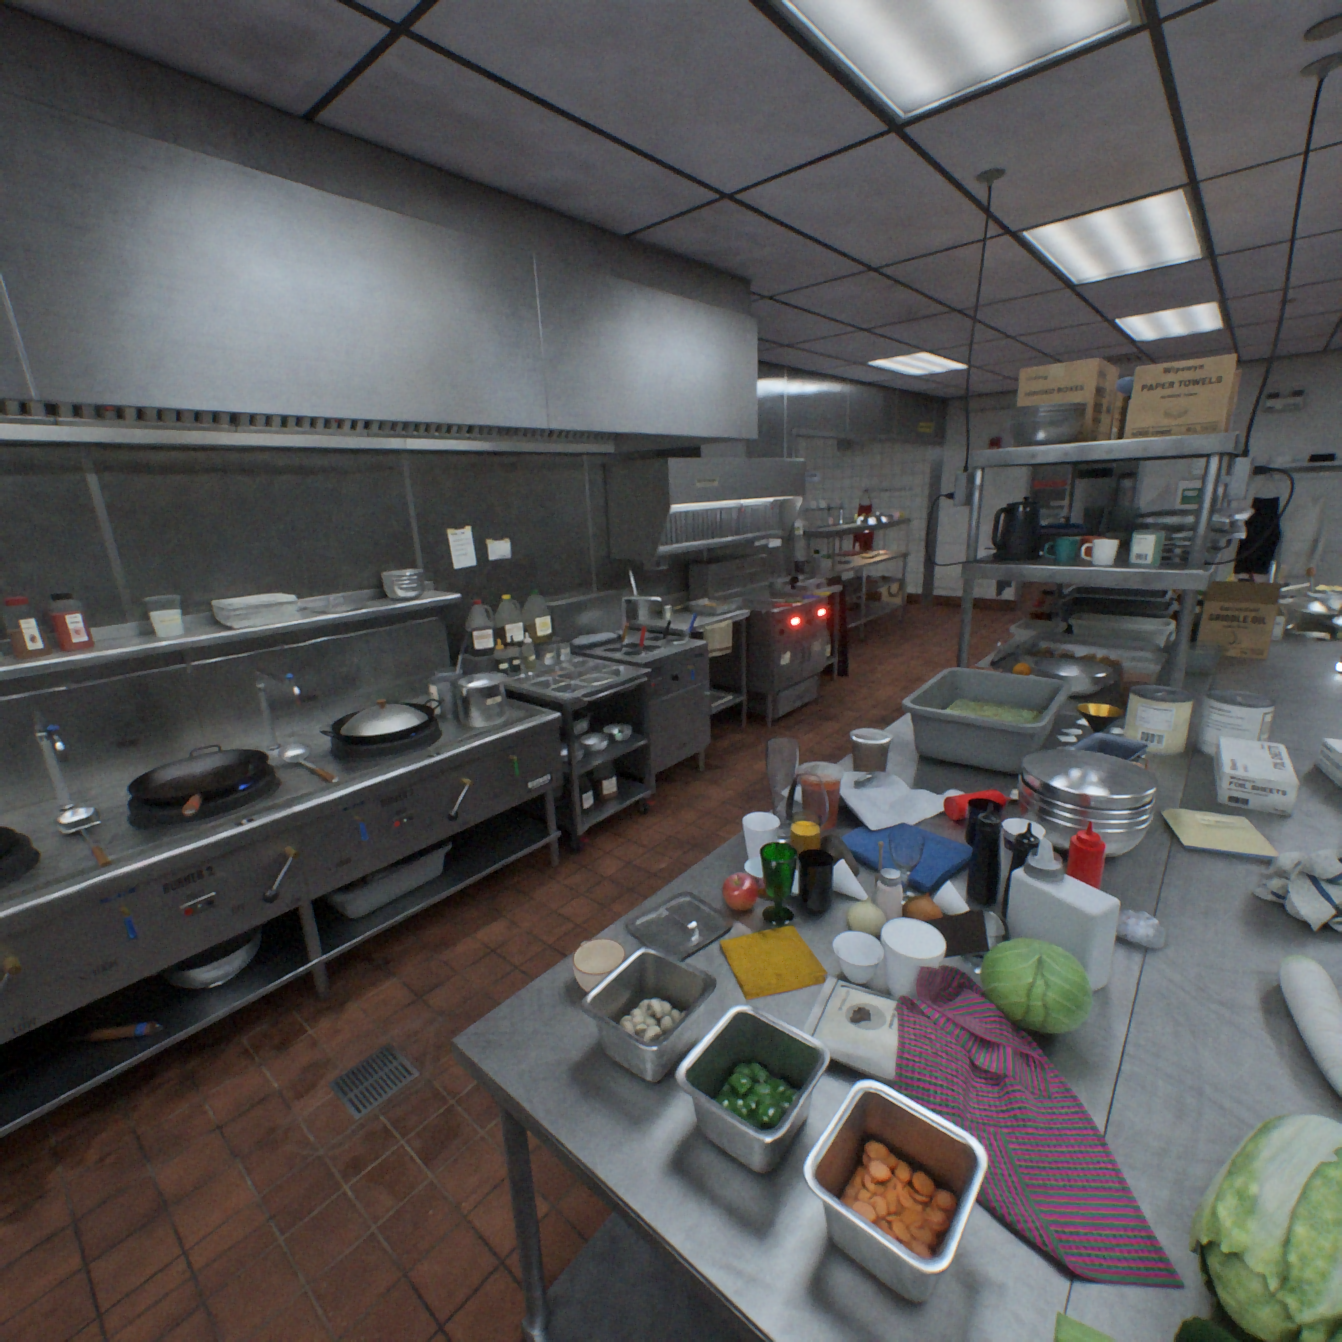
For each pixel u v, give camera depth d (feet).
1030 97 6.004
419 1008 7.777
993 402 27.353
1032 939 3.472
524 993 3.842
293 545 9.731
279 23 4.689
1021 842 4.107
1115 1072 3.193
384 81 5.351
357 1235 5.436
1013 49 5.377
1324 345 20.155
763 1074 3.151
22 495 7.560
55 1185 5.986
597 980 3.690
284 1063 7.117
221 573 9.102
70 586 7.968
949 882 4.382
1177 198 8.534
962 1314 2.309
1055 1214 2.594
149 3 4.483
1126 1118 2.969
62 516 7.830
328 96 5.512
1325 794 5.752
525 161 6.688
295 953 7.909
